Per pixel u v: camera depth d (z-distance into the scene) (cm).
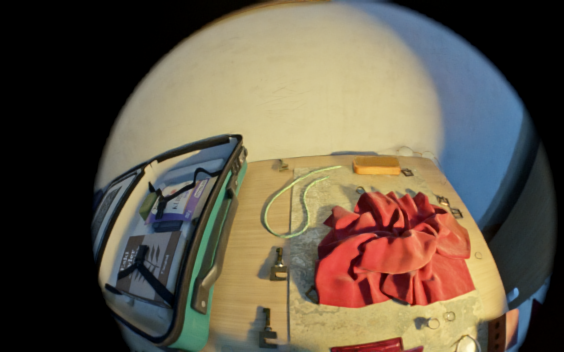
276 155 53.7
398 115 45.8
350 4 19.4
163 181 44.4
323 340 23.9
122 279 21.2
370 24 24.9
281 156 54.1
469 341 20.5
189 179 45.9
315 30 26.9
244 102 40.2
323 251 31.9
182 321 16.0
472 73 30.0
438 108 42.8
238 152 39.4
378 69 35.7
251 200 42.7
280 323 25.7
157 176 46.0
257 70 34.1
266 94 39.6
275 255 33.4
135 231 35.3
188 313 18.0
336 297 27.2
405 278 27.8
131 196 34.5
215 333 23.6
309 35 28.0
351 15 22.8
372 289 27.8
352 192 43.4
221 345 22.4
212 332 23.6
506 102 33.1
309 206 40.7
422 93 39.9
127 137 34.1
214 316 25.5
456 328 22.7
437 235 31.8
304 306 27.3
